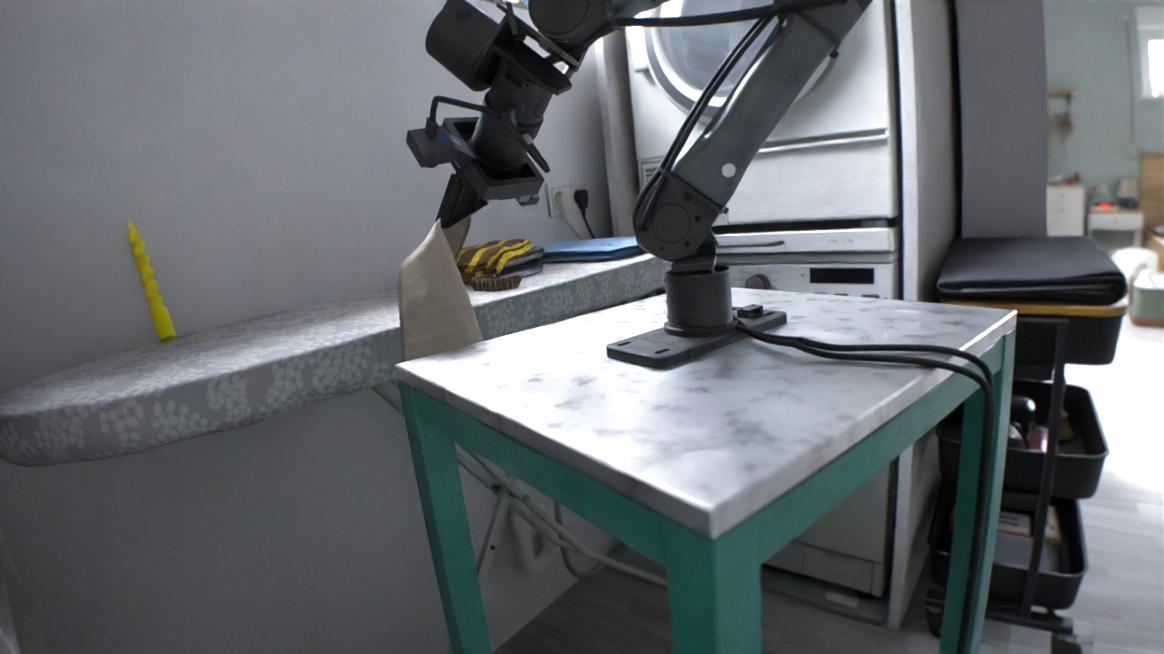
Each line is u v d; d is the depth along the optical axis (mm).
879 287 1168
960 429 1197
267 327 764
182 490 826
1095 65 4646
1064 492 1020
